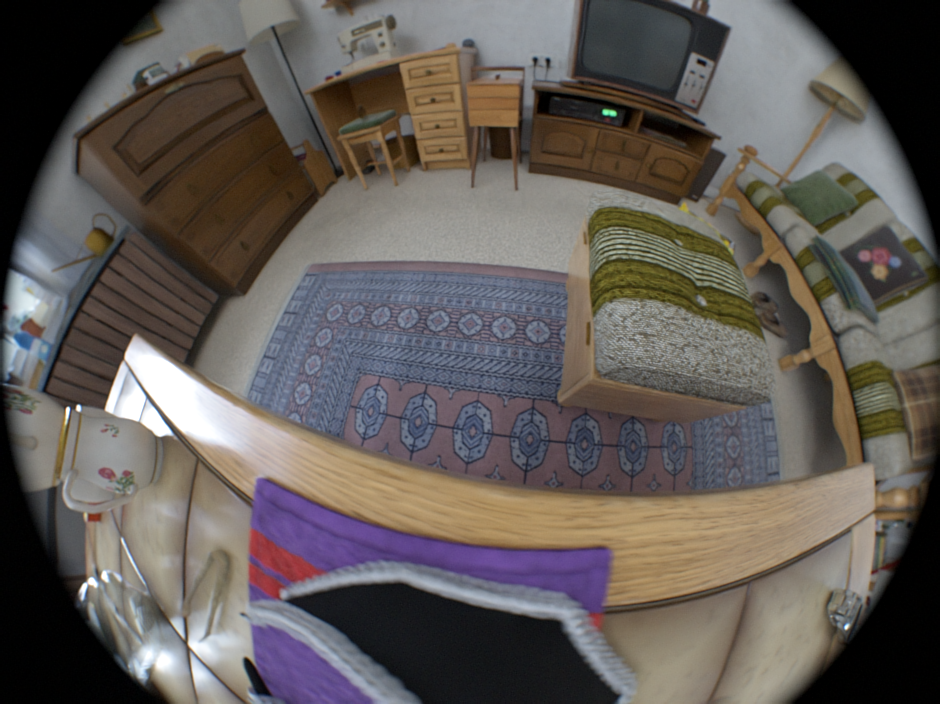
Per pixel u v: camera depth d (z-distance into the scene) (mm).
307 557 76
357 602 59
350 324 815
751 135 615
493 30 653
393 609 58
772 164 668
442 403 673
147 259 452
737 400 272
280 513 85
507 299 809
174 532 72
